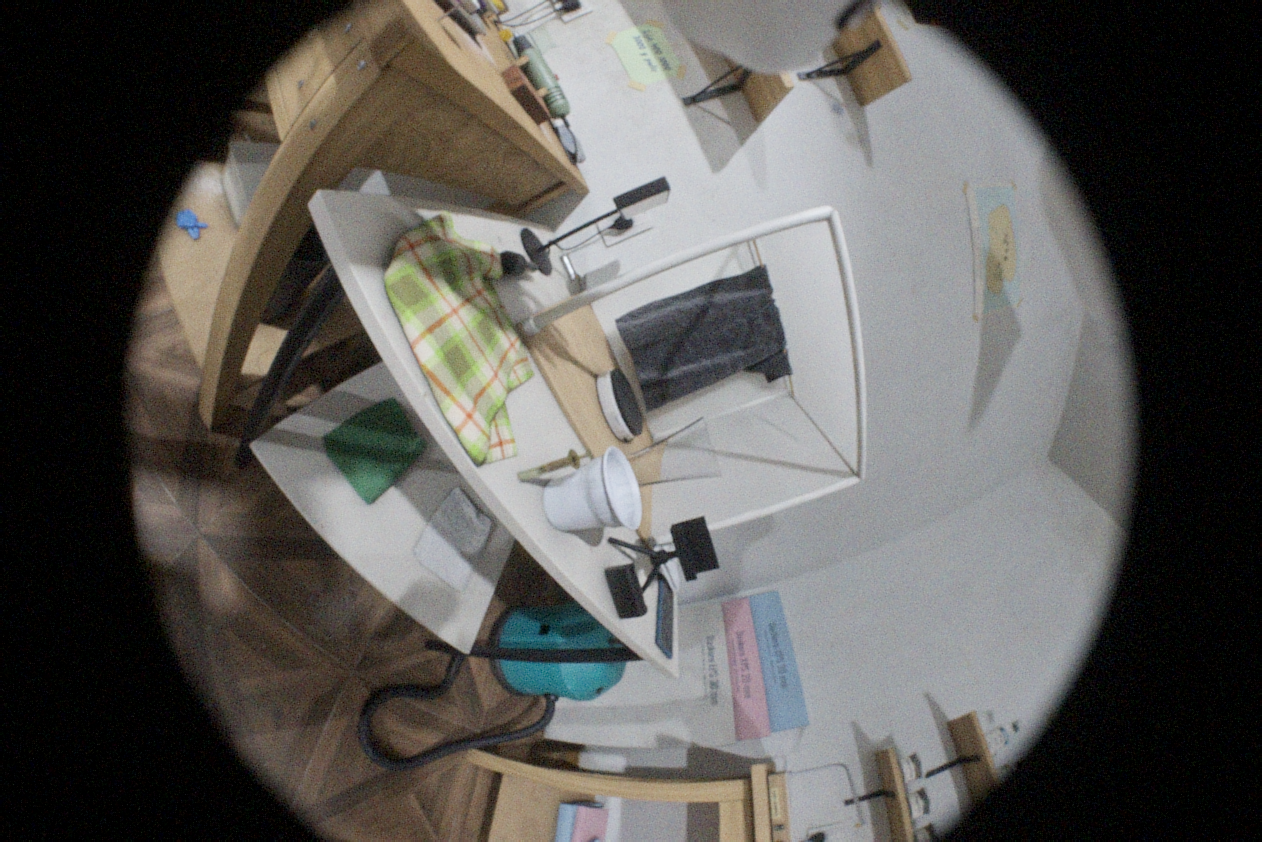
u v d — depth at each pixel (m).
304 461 0.405
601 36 0.368
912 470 0.903
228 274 0.154
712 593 1.328
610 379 0.548
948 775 0.300
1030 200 0.334
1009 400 0.699
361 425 0.549
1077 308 0.425
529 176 0.428
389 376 0.661
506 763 0.539
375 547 0.502
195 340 0.223
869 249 0.576
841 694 0.744
